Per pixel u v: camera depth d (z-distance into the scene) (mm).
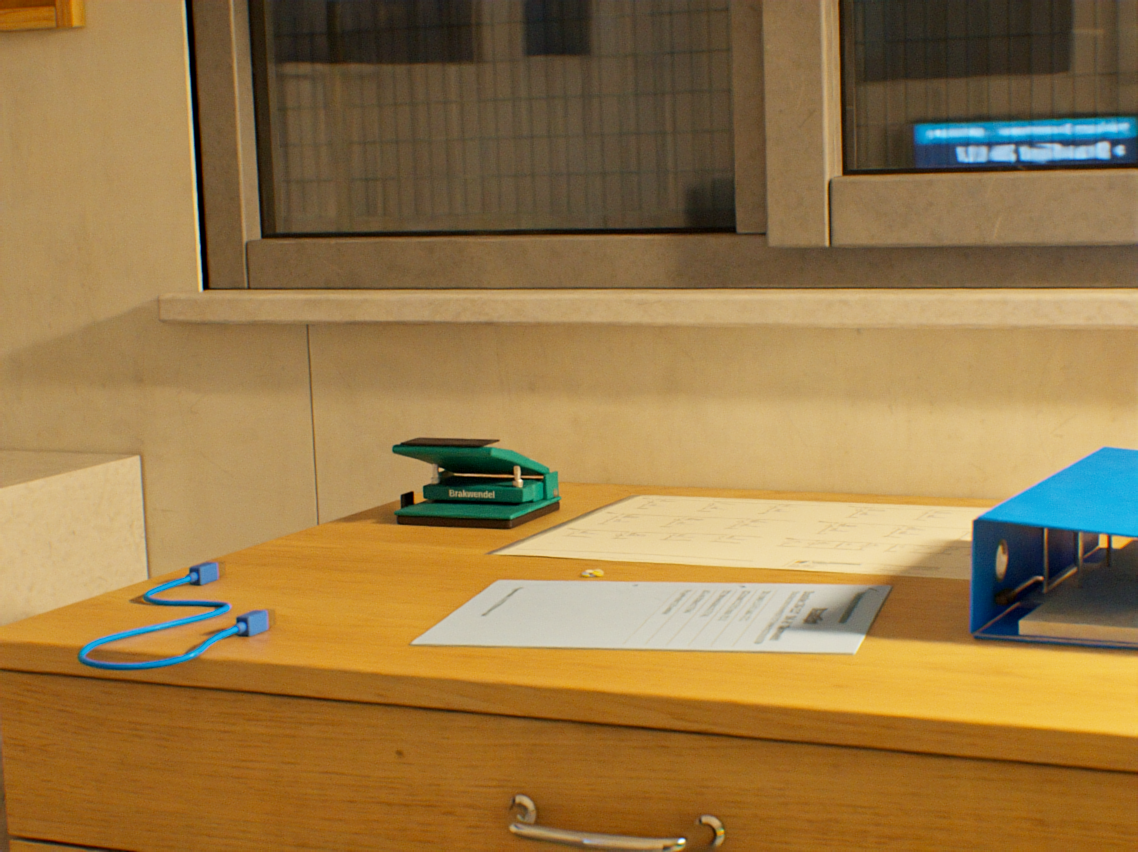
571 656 1490
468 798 1471
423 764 1482
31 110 2433
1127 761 1264
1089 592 1570
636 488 2153
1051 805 1300
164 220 2378
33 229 2454
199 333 2379
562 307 2150
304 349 2325
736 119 2101
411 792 1489
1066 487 1591
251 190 2363
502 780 1458
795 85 2048
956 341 2024
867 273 2067
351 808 1512
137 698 1577
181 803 1573
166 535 2434
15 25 2398
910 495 2063
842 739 1337
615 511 2029
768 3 2048
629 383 2170
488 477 2065
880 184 2027
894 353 2050
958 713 1315
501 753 1455
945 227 2006
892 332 2048
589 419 2194
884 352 2054
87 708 1598
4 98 2446
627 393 2172
